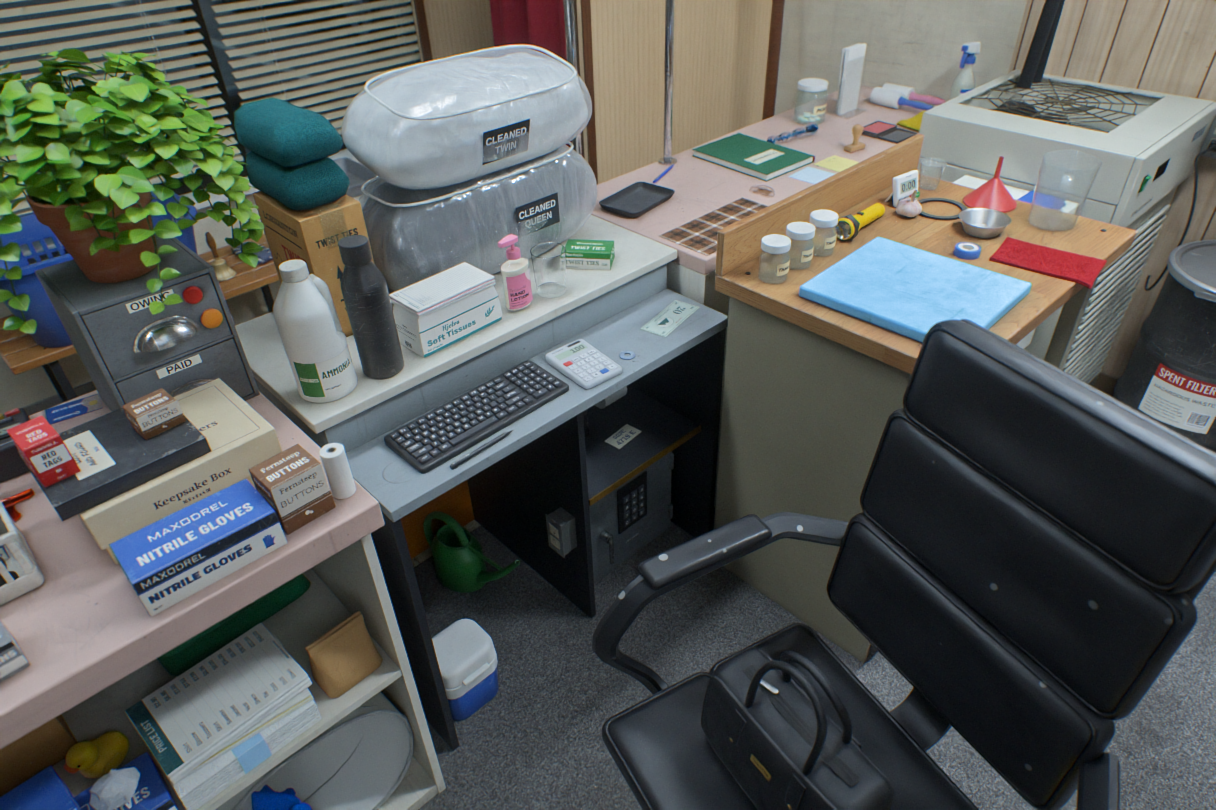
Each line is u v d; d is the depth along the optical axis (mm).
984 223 1868
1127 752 1787
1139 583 974
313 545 1186
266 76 2861
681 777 1261
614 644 1320
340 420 1436
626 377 1668
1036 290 1622
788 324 1669
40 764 1338
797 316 1602
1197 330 2142
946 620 1222
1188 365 2186
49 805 1174
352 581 1454
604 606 2143
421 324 1523
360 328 1438
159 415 1174
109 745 1341
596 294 1772
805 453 1802
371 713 1542
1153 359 2280
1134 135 2022
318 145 1426
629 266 1846
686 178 2265
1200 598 2116
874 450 1650
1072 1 2362
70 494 1086
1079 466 993
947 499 1178
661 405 2154
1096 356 2536
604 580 2215
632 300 1893
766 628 2073
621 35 2563
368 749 1766
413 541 2274
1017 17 2481
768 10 3003
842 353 1599
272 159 1438
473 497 2344
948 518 1186
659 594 1306
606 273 1821
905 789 1244
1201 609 2088
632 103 2720
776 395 1788
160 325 1296
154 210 1100
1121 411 966
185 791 1262
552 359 1693
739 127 3176
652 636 2062
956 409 1133
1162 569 929
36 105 1053
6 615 1085
